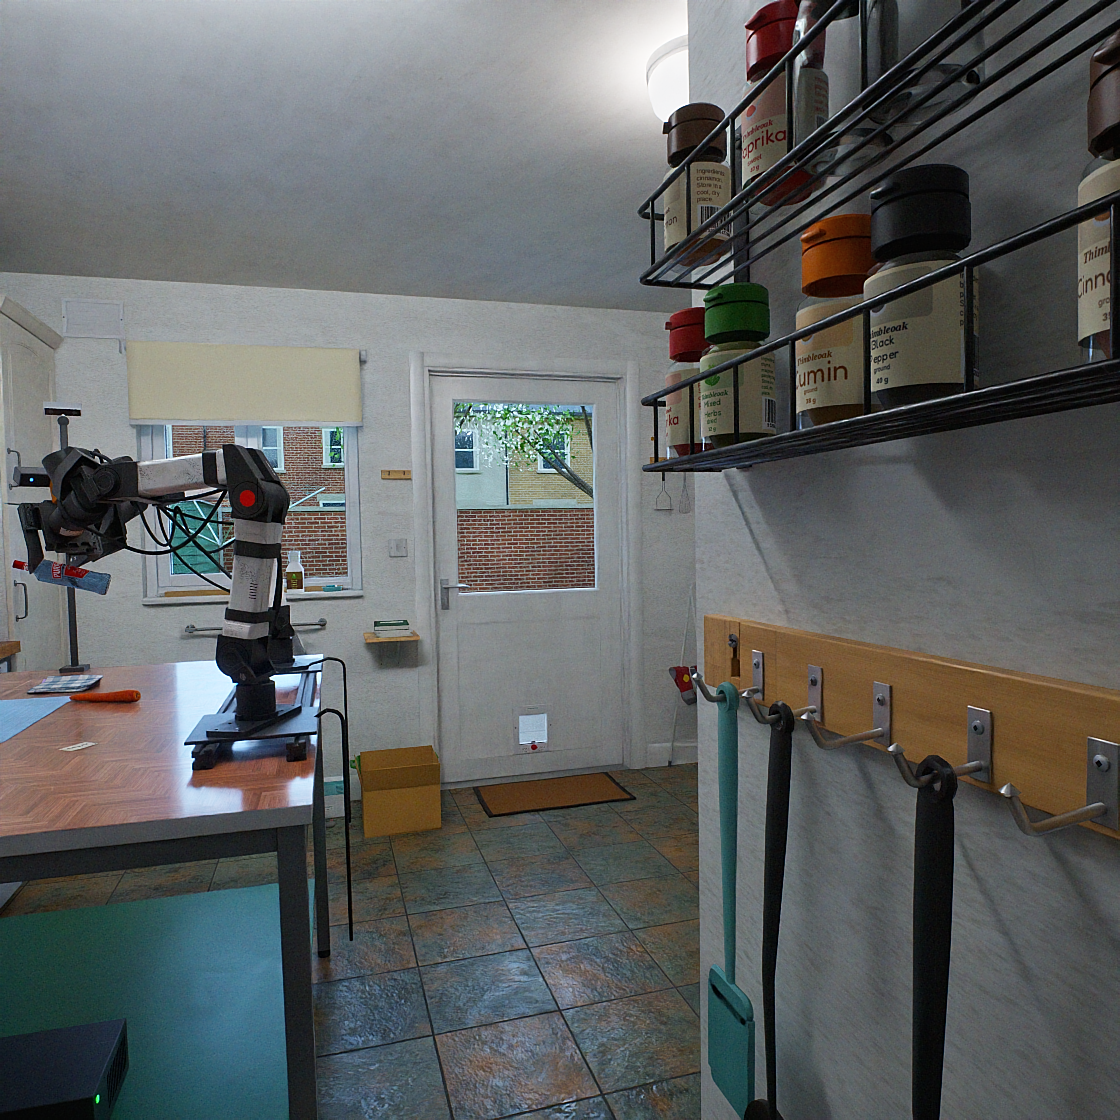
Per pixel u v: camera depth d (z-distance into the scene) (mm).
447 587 3880
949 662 340
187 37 1771
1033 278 305
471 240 3057
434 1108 1704
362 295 3685
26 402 2977
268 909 2156
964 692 330
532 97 2058
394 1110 1699
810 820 461
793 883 481
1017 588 317
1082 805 279
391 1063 1855
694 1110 1682
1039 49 271
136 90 1975
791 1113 490
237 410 3489
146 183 2495
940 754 344
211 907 2172
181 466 1290
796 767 474
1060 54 289
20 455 2902
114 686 1880
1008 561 321
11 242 2947
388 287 3611
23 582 2892
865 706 392
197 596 3533
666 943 2380
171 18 1703
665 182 474
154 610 3481
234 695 1604
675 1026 1975
